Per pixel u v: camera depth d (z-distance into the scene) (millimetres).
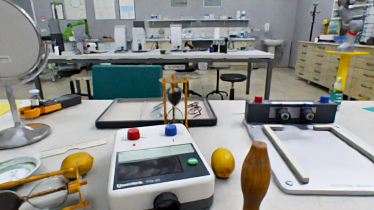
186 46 3244
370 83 2771
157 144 396
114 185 288
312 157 430
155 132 444
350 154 438
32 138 520
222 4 6094
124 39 2952
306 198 336
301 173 362
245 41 5813
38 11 6377
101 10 6284
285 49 6380
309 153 444
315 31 5099
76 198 342
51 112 729
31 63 511
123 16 6305
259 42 6356
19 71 514
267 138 511
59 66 5134
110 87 1295
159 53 2820
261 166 179
